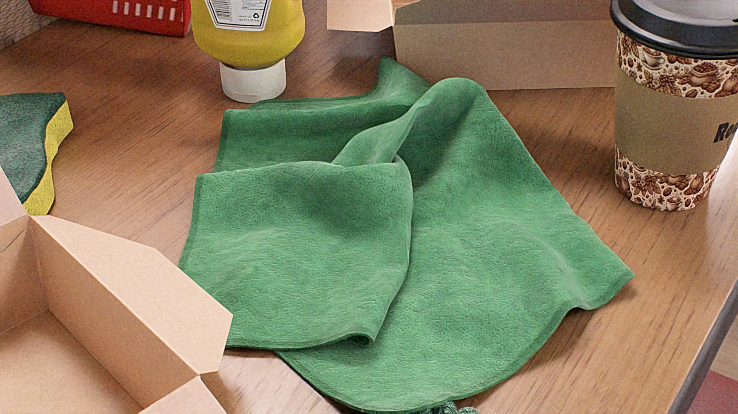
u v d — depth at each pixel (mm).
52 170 581
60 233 457
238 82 627
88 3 705
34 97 593
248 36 605
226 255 511
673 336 471
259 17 598
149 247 476
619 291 496
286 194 528
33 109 584
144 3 690
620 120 531
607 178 570
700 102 491
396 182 512
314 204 521
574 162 582
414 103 582
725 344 1482
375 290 476
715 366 1448
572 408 437
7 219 459
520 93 643
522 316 469
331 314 473
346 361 457
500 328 467
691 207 546
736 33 468
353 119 582
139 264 456
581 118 619
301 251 507
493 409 437
